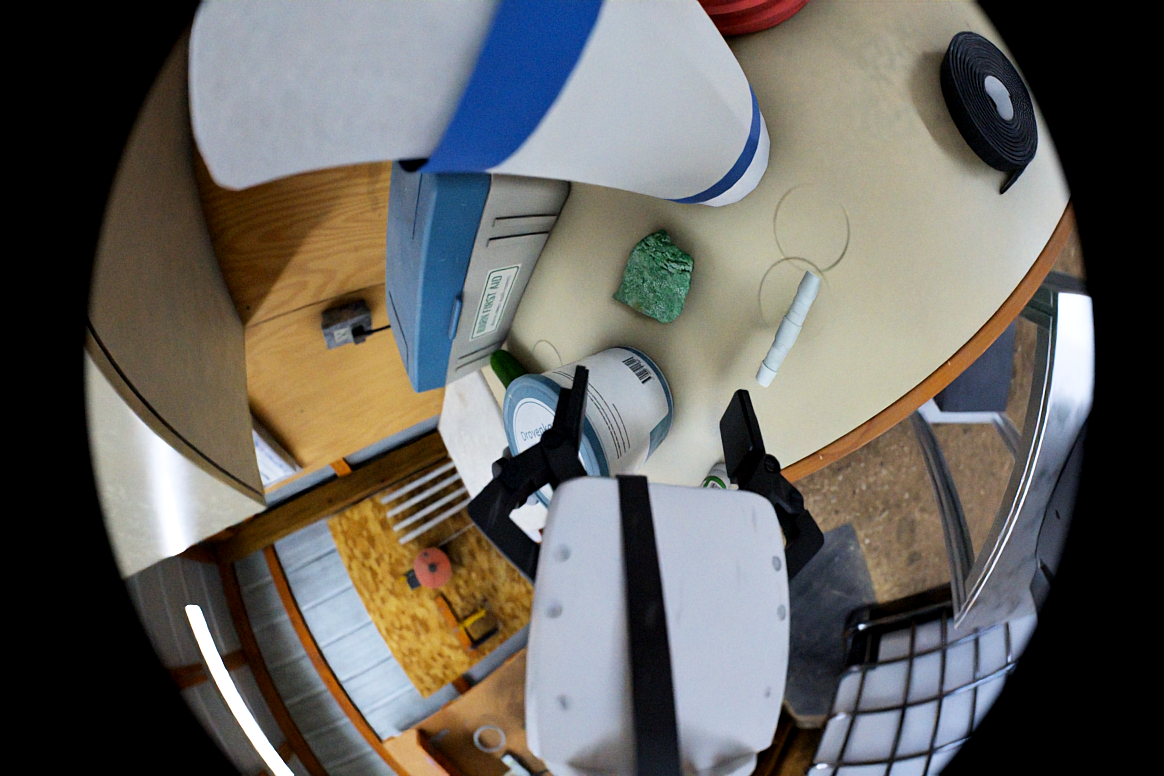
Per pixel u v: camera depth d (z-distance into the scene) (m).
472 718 0.974
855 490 0.792
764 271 0.210
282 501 1.071
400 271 0.337
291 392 0.515
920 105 0.073
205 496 0.124
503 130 0.062
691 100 0.081
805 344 0.201
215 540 0.570
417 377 0.410
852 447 0.184
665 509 0.103
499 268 0.348
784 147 0.167
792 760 0.765
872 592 0.726
